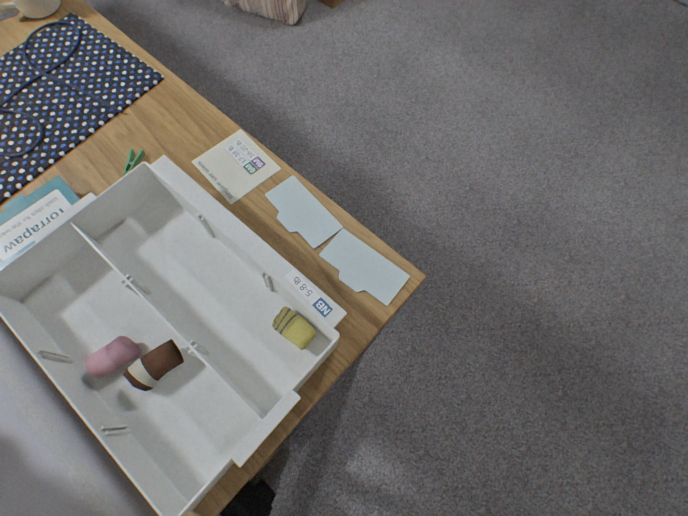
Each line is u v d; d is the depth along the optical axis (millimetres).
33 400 626
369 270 534
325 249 547
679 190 1455
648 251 1356
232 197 583
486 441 1117
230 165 606
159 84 674
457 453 1104
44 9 726
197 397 468
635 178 1476
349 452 1105
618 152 1524
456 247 1362
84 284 524
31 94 659
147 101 659
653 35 1786
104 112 644
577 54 1738
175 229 558
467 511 1048
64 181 559
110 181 595
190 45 1758
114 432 414
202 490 374
